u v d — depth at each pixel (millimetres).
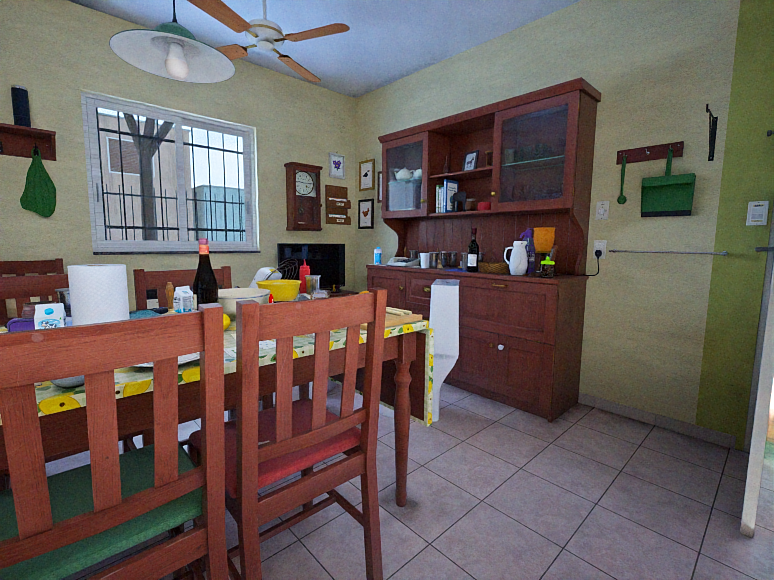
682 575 1211
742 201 1884
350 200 4081
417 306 2926
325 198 3859
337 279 3761
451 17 2546
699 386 2059
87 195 2560
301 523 1417
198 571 985
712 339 2005
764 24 1787
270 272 2289
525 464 1811
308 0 2382
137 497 713
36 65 2337
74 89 2468
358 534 1367
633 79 2182
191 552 806
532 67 2605
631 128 2206
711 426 2033
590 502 1549
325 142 3803
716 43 1914
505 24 2620
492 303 2441
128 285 2766
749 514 1356
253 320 802
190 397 927
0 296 1353
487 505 1525
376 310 1038
